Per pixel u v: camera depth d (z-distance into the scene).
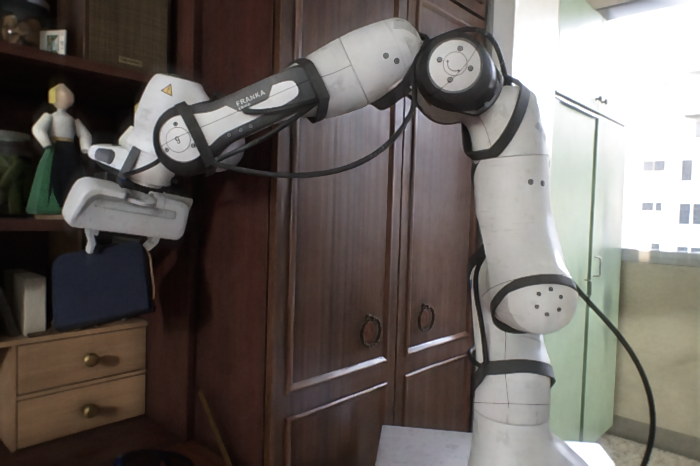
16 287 1.015
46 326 1.060
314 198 0.916
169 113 0.708
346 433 1.012
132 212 0.839
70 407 1.026
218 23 0.965
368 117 1.014
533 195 0.708
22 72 0.892
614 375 2.830
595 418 2.613
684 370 2.635
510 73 1.308
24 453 0.952
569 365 2.319
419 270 1.170
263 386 0.878
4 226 0.776
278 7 0.845
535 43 1.395
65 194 0.861
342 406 0.999
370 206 1.032
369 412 1.062
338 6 0.937
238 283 0.926
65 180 0.863
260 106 0.707
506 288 0.666
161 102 0.781
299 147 0.884
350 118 0.975
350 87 0.743
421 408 1.204
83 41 0.901
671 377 2.675
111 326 1.078
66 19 0.959
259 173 0.677
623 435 2.836
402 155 1.105
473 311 0.810
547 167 0.727
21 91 1.048
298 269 0.896
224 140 0.711
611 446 2.728
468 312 1.339
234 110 0.705
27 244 1.121
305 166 0.897
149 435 1.042
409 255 1.132
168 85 0.780
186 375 1.020
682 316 2.639
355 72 0.735
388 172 1.068
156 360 1.109
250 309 0.902
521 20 1.326
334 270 0.964
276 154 0.851
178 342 1.041
